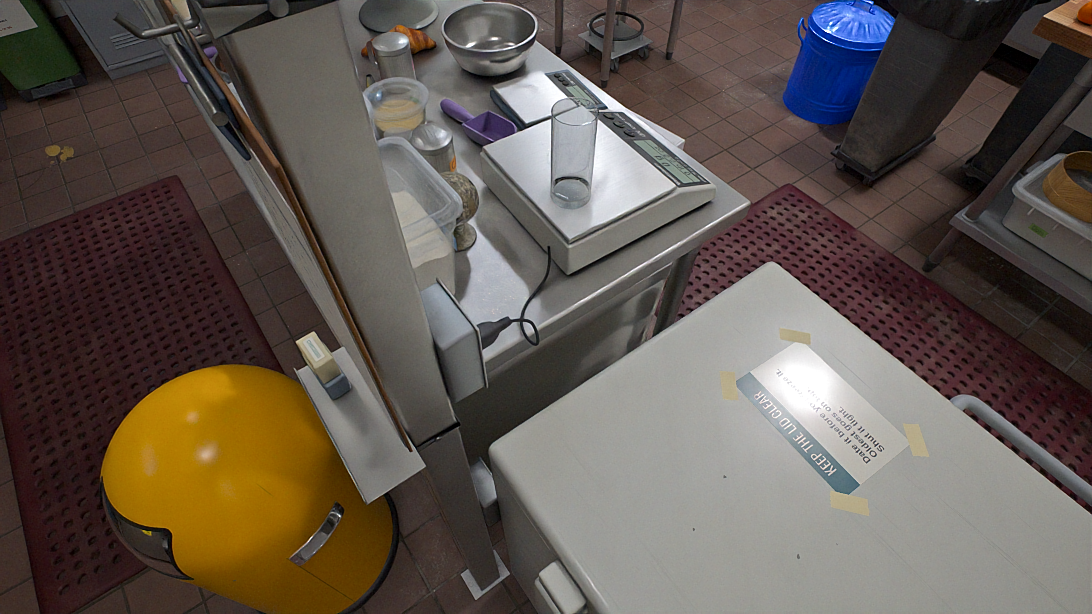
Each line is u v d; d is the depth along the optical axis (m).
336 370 0.648
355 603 1.403
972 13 1.700
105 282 2.008
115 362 1.816
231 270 2.062
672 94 2.730
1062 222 1.669
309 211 0.370
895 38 1.938
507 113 1.101
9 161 2.408
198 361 1.820
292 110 0.318
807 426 0.785
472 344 0.584
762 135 2.548
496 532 1.530
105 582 1.441
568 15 3.168
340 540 1.168
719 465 0.752
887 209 2.274
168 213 2.220
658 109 2.657
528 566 1.058
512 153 0.929
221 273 2.041
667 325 1.279
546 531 0.705
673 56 2.928
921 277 2.057
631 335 1.364
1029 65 2.907
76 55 2.879
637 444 0.768
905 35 1.907
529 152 0.931
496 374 1.053
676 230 0.942
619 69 2.852
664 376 0.830
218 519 0.891
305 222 0.271
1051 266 1.746
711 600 0.656
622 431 0.779
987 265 2.104
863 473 0.746
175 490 0.873
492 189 0.976
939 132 2.571
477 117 1.060
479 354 0.606
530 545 0.892
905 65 1.955
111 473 0.902
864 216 2.250
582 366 1.314
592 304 0.875
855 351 0.858
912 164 2.439
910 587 0.666
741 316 0.895
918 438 0.775
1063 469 0.769
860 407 0.803
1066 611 0.652
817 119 2.590
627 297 1.166
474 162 1.040
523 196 0.886
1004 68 2.887
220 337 1.875
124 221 2.185
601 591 0.661
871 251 2.136
